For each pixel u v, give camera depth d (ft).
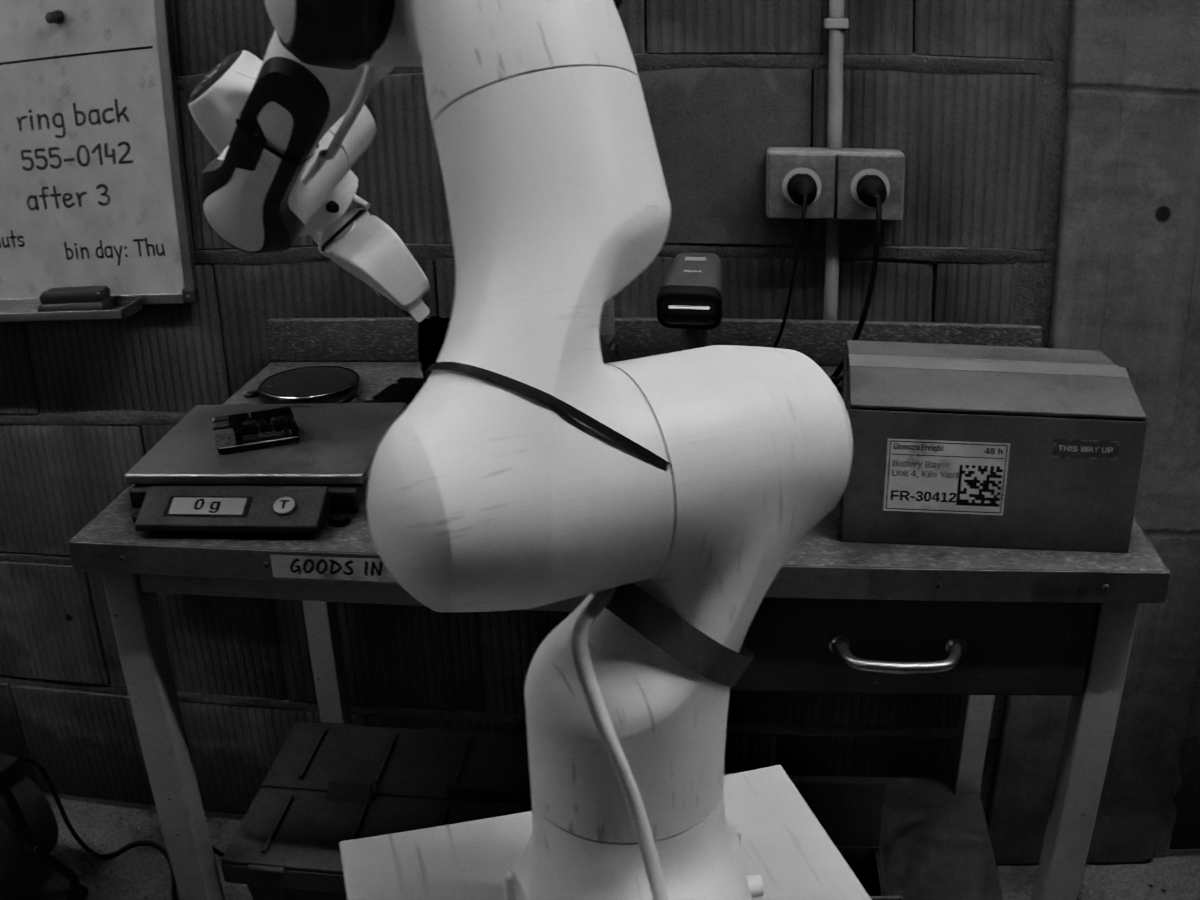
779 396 1.990
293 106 2.842
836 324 5.243
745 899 2.235
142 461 4.105
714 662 2.038
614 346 5.085
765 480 1.961
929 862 5.478
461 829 2.882
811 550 3.676
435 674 6.345
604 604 2.056
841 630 3.713
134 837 6.743
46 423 6.065
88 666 6.625
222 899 4.645
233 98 3.454
